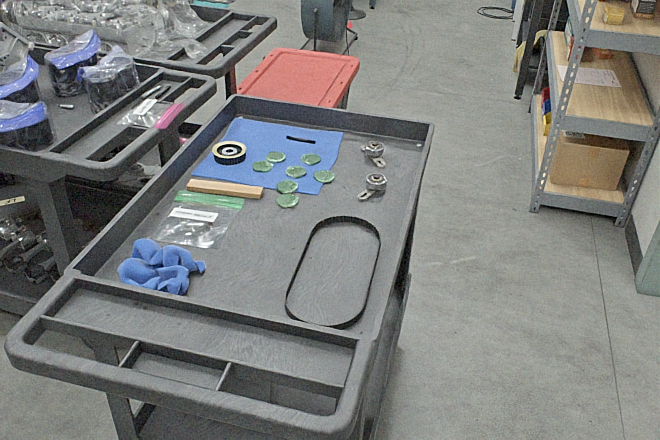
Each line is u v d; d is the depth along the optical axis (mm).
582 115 2656
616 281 2556
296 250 1425
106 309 1200
